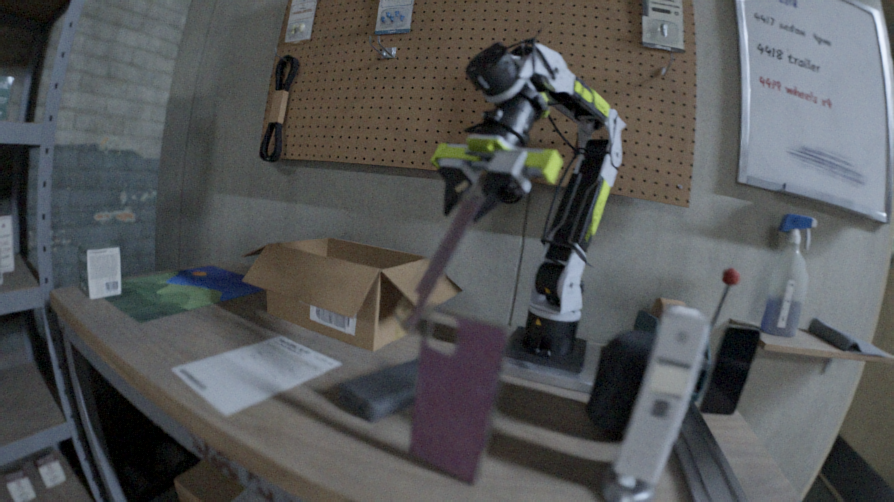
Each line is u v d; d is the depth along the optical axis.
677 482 0.317
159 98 1.192
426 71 0.837
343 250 0.853
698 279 0.733
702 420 0.427
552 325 0.613
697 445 0.368
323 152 0.939
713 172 0.703
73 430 0.628
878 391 0.917
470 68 0.453
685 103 0.664
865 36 0.474
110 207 1.081
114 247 0.601
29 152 0.721
